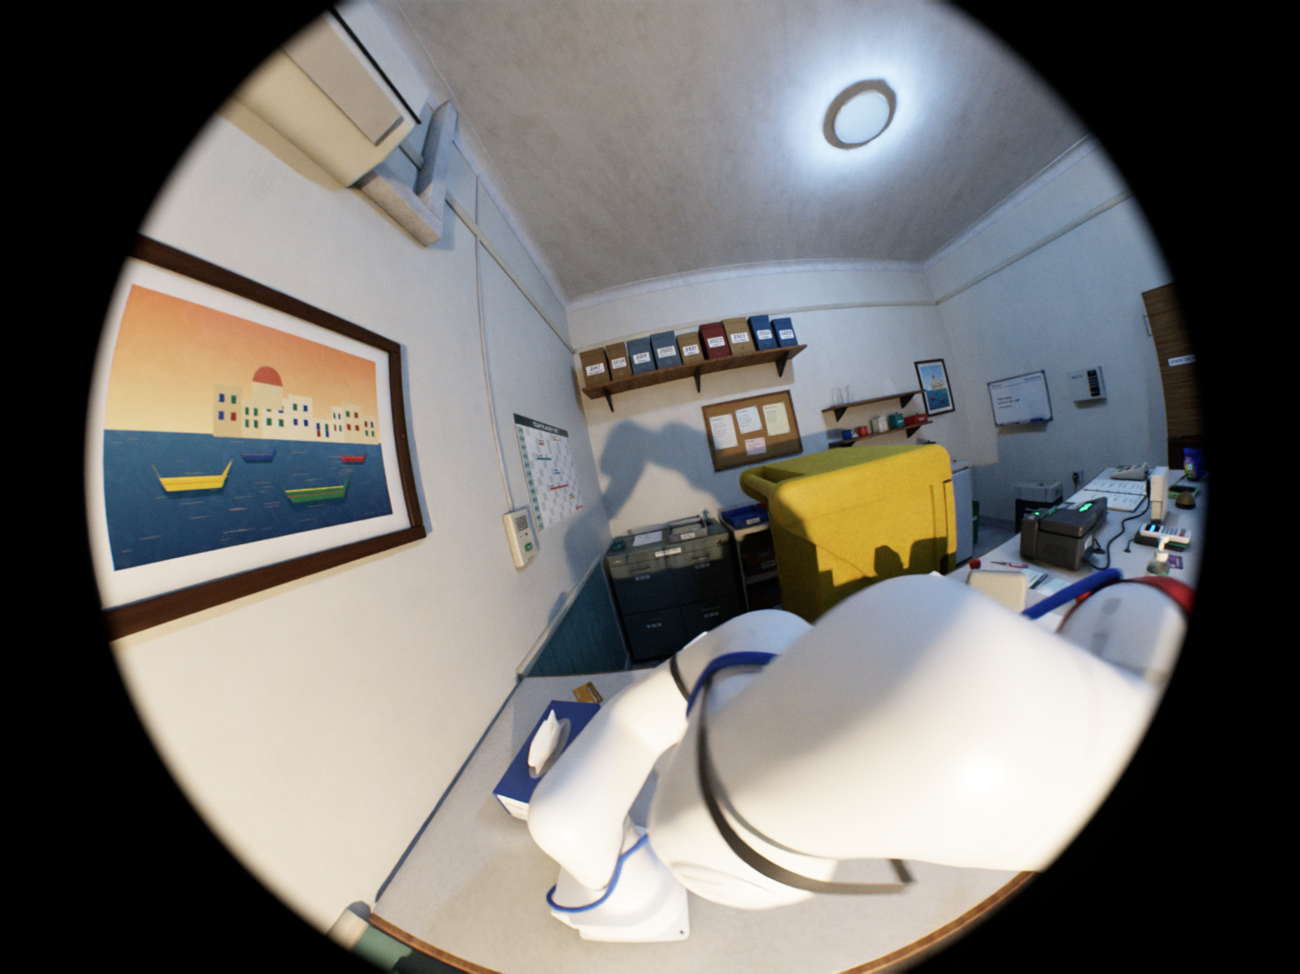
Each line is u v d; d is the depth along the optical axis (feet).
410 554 1.489
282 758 0.368
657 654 5.926
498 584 2.350
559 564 3.813
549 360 5.245
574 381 6.993
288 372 0.804
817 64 1.531
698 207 4.595
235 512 0.532
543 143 2.685
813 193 4.173
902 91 1.513
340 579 0.980
